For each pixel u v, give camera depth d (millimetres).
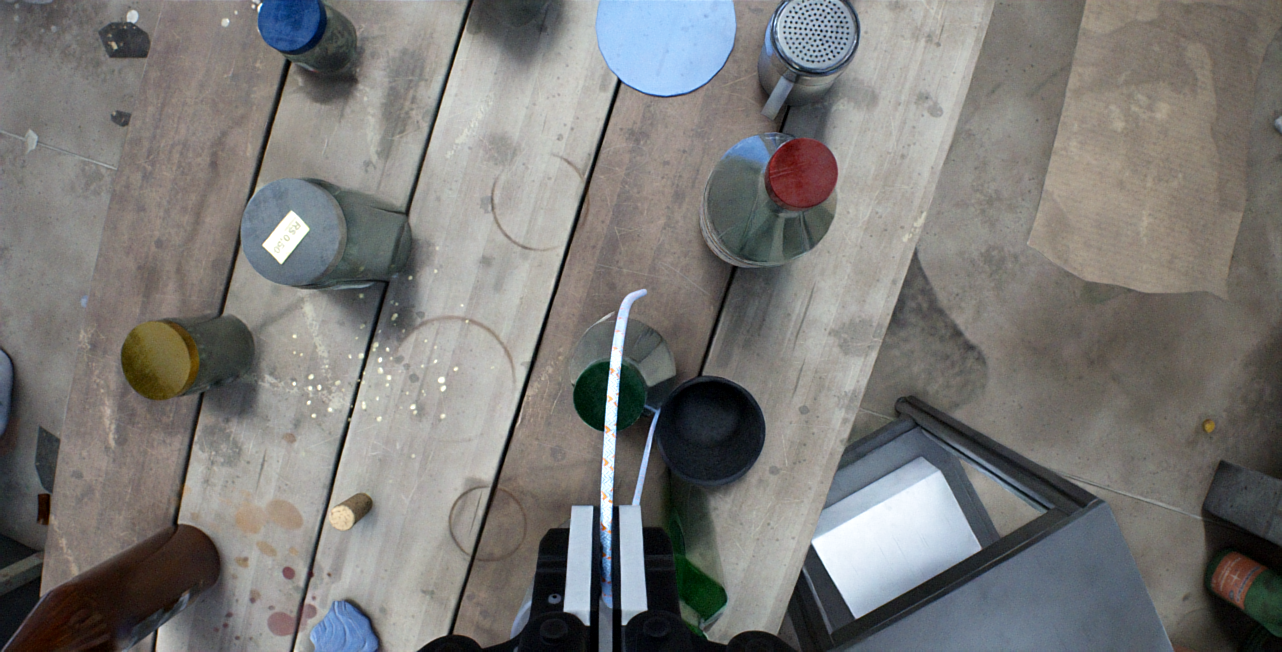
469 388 659
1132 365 1486
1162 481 1507
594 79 632
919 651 799
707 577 670
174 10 635
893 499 1268
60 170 1504
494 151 640
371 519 673
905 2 620
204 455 672
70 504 681
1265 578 1357
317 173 646
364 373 661
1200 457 1500
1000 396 1499
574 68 632
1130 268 1464
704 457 621
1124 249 1461
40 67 1484
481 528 682
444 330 655
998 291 1480
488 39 631
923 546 1274
